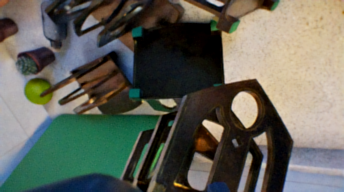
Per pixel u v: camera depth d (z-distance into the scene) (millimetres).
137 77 448
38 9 601
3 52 718
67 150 651
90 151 619
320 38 405
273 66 456
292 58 437
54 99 750
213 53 440
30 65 599
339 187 438
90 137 651
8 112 726
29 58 626
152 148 239
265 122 251
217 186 203
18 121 745
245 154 236
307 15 396
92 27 491
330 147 491
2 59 716
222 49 439
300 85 454
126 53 566
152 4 465
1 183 698
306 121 483
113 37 489
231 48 469
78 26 433
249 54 462
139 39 463
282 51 437
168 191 205
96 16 525
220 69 431
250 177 271
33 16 618
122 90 600
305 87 452
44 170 634
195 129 223
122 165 557
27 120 763
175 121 221
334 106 450
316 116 471
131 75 592
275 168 245
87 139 651
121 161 565
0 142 710
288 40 425
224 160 228
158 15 471
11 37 687
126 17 456
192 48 449
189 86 430
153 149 240
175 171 210
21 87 752
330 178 457
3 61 718
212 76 429
